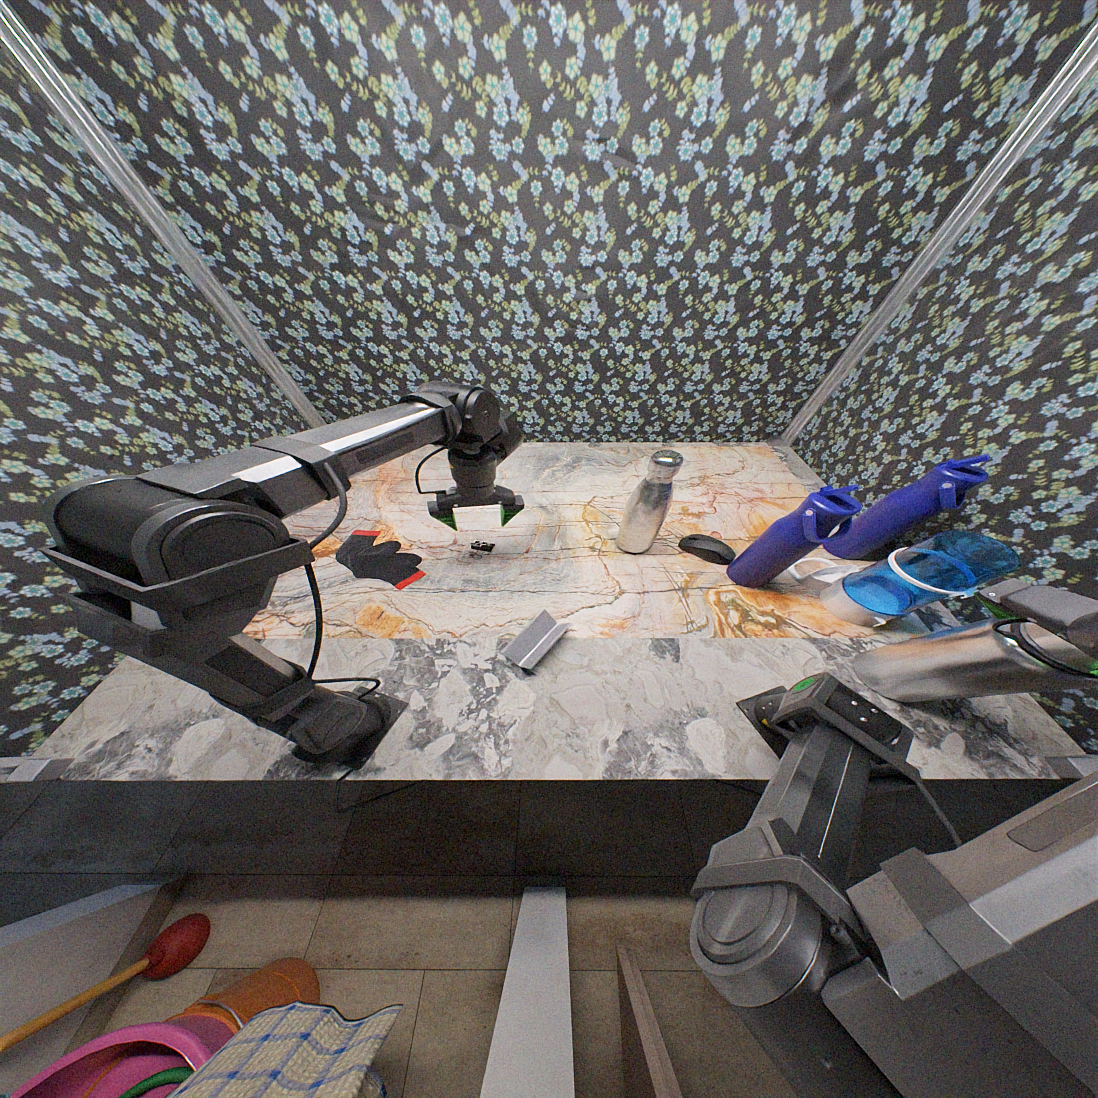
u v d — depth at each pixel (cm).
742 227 54.5
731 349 71.9
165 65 41.1
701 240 55.9
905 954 11.1
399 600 56.9
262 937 79.9
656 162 48.2
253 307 64.7
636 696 45.8
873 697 45.8
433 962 77.3
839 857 19.8
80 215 45.2
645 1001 63.2
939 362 56.8
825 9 38.0
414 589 58.5
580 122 45.0
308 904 83.7
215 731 42.8
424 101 43.5
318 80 42.1
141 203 50.2
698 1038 70.3
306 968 75.6
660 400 83.0
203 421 60.8
